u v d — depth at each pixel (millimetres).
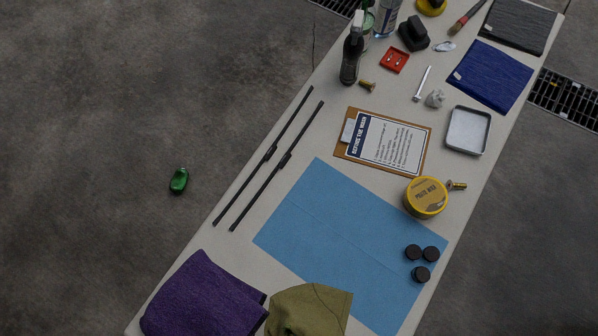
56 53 2138
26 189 1836
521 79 1131
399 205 1002
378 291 922
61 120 1975
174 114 1972
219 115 1963
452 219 984
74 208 1794
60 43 2164
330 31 2154
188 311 837
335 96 1131
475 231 1709
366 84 1124
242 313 847
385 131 1079
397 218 988
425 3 1228
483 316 1576
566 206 1743
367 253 957
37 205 1804
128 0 2274
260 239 977
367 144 1065
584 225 1709
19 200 1816
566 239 1687
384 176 1033
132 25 2201
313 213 999
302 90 1142
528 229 1707
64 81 2065
